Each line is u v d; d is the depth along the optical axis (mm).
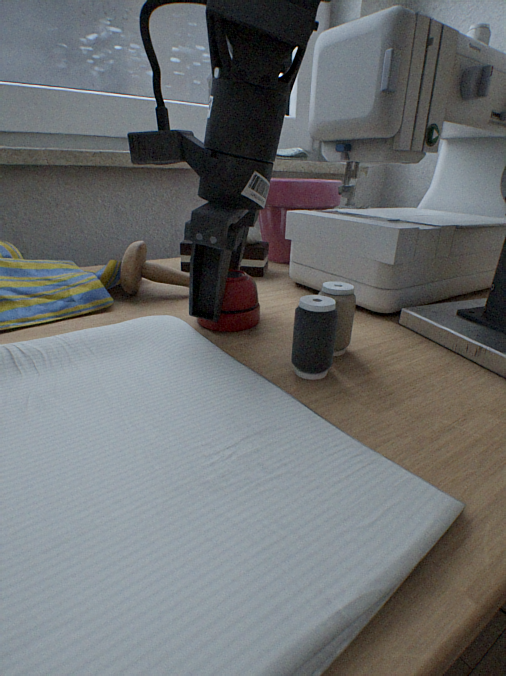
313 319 249
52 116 655
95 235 689
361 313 403
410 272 376
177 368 265
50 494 160
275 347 317
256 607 118
